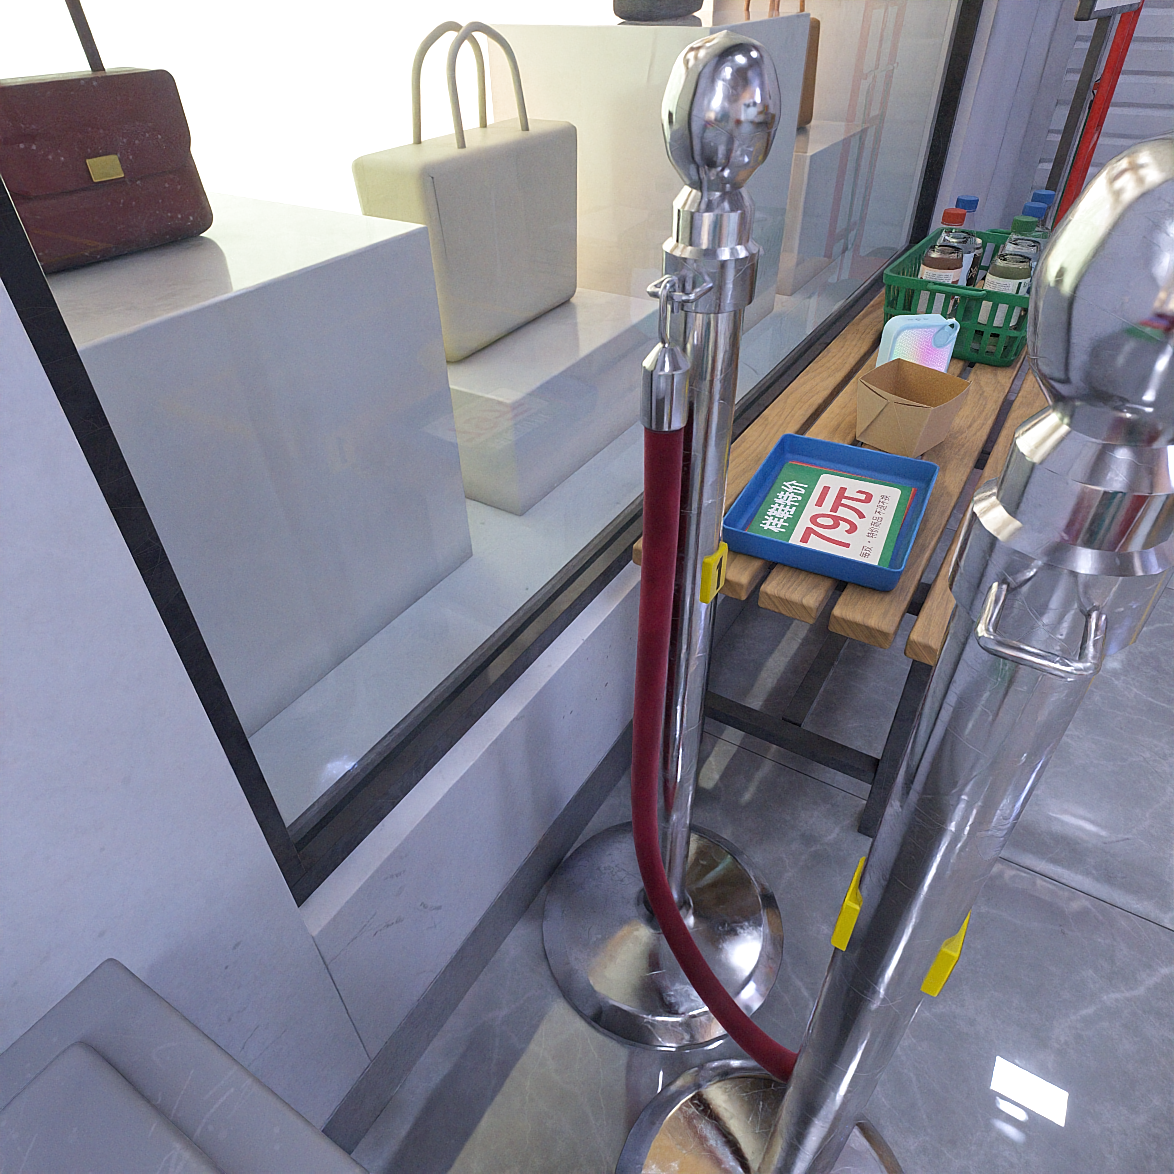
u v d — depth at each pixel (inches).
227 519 28.09
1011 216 100.41
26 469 13.89
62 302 25.06
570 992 37.16
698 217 18.59
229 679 30.49
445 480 38.04
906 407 39.67
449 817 31.07
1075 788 46.51
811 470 40.19
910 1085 34.42
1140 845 43.48
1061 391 8.48
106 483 16.38
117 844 18.04
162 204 28.92
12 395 13.33
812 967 38.52
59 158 25.75
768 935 38.72
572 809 42.18
